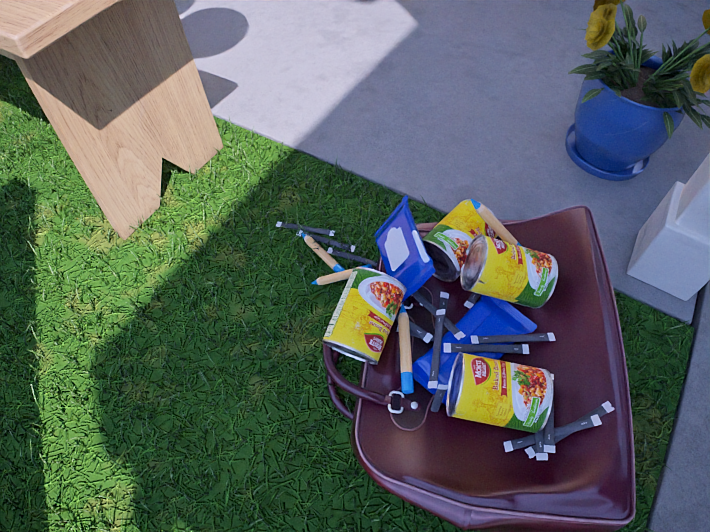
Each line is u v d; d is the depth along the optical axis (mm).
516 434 547
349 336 555
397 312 634
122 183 793
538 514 474
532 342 613
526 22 1261
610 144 852
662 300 773
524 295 592
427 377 587
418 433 555
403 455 531
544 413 497
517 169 943
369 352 557
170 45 748
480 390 501
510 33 1228
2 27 454
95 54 639
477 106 1054
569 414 539
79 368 710
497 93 1081
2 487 589
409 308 654
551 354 592
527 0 1333
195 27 1269
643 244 768
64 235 865
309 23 1263
